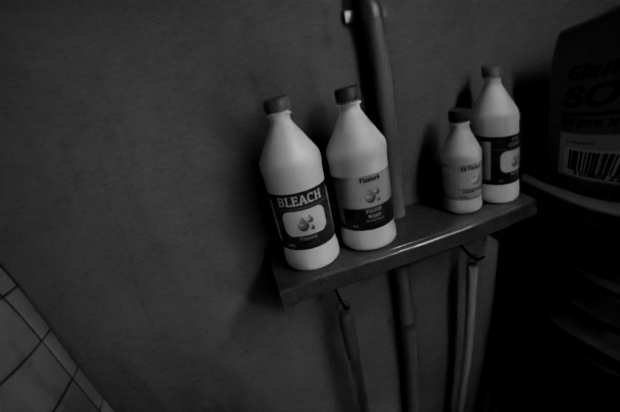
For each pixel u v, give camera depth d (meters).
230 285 0.585
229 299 0.596
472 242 0.691
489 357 0.882
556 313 0.648
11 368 0.447
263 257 0.581
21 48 0.382
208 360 0.636
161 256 0.533
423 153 0.582
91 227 0.488
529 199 0.531
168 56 0.430
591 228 0.799
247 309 0.613
